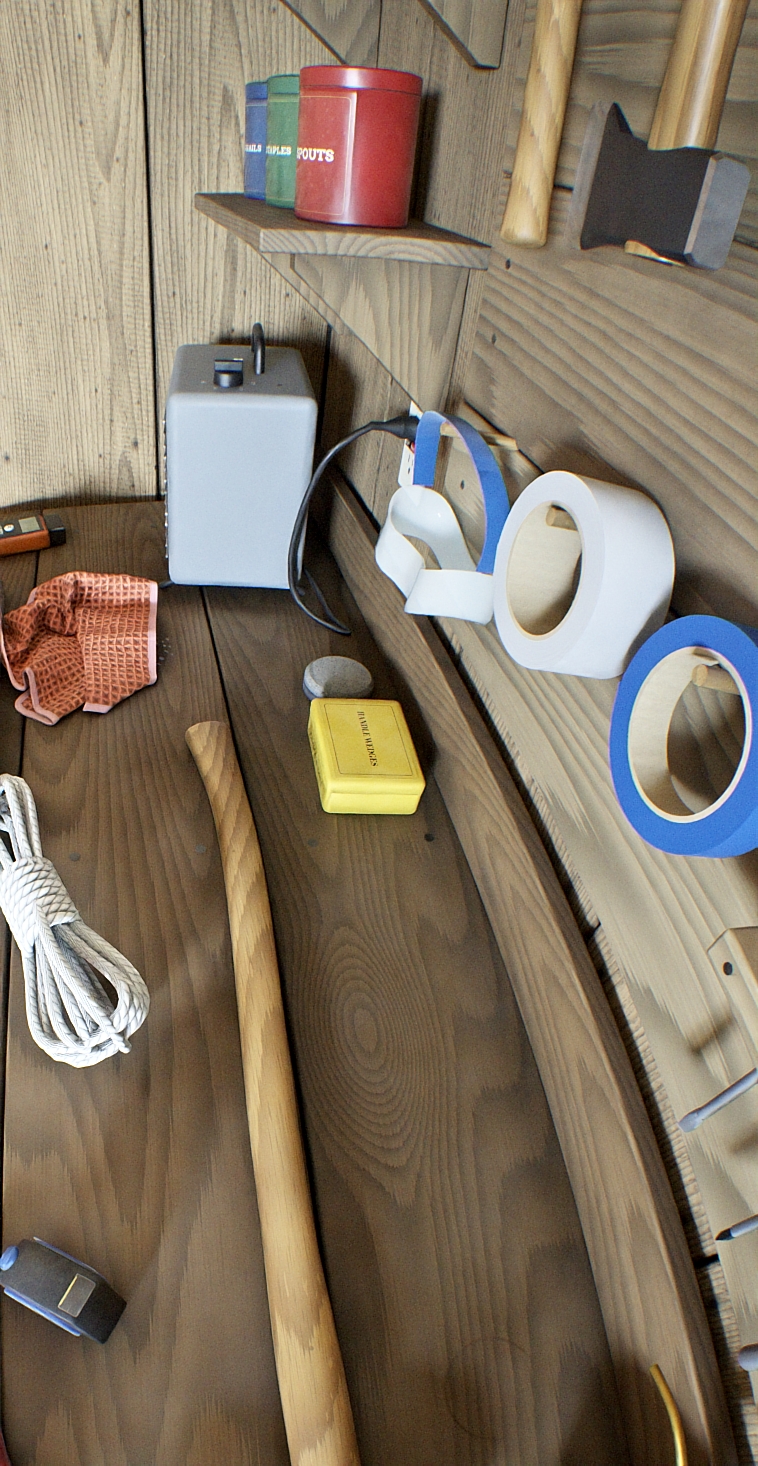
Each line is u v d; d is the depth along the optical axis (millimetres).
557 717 482
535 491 367
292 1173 475
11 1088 546
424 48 425
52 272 803
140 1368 434
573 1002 473
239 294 834
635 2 198
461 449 552
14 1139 524
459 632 624
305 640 831
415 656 707
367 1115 520
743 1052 319
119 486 1080
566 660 366
